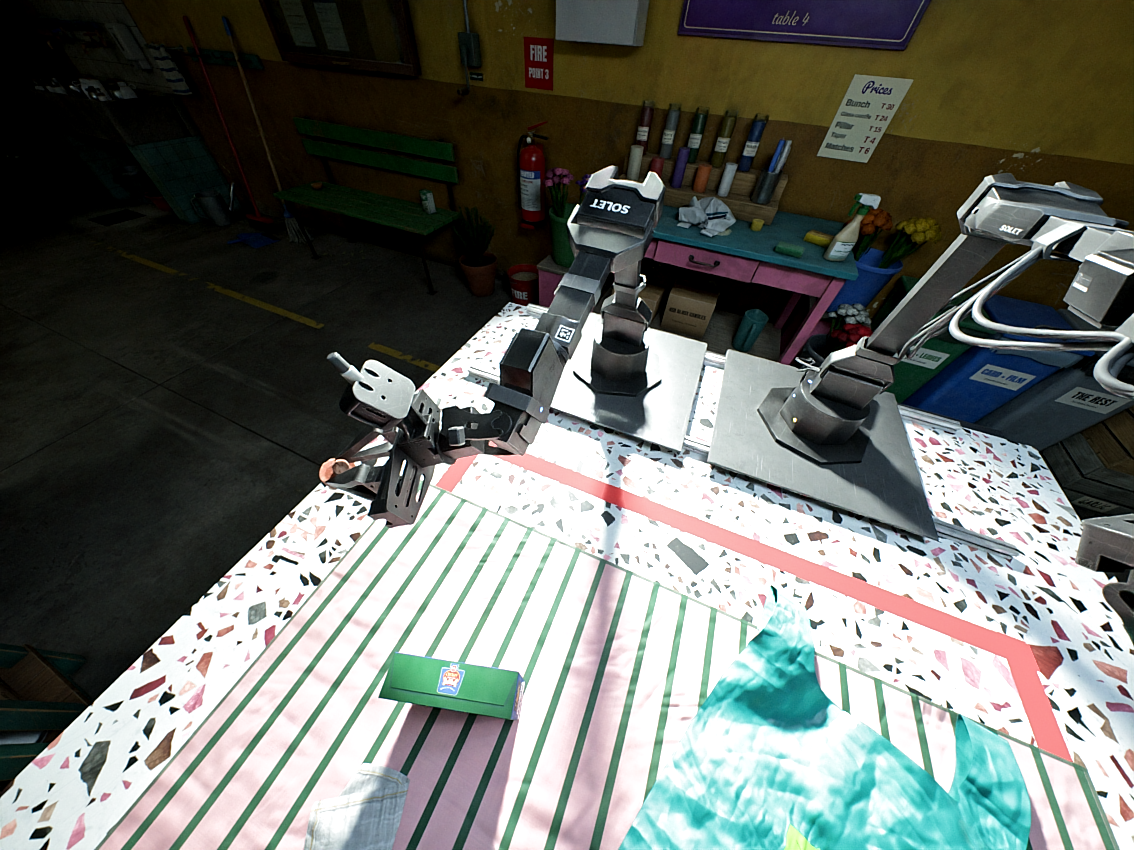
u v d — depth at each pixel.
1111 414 1.407
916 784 0.369
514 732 0.412
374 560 0.535
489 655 0.461
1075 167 1.277
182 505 1.388
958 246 0.440
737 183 1.616
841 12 1.252
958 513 0.635
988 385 1.517
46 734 0.828
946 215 1.496
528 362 0.328
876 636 0.497
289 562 0.528
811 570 0.555
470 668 0.346
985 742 0.412
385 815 0.354
